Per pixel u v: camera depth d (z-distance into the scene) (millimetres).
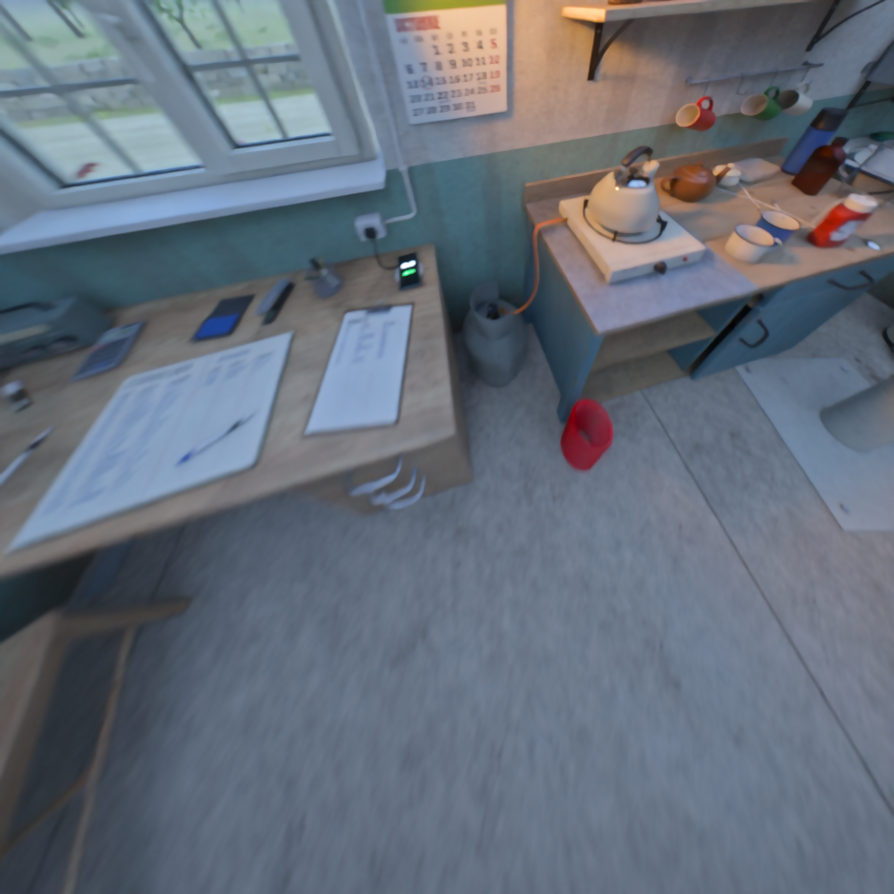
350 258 1072
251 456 608
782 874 585
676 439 1145
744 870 590
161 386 734
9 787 514
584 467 1053
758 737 691
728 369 1335
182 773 698
